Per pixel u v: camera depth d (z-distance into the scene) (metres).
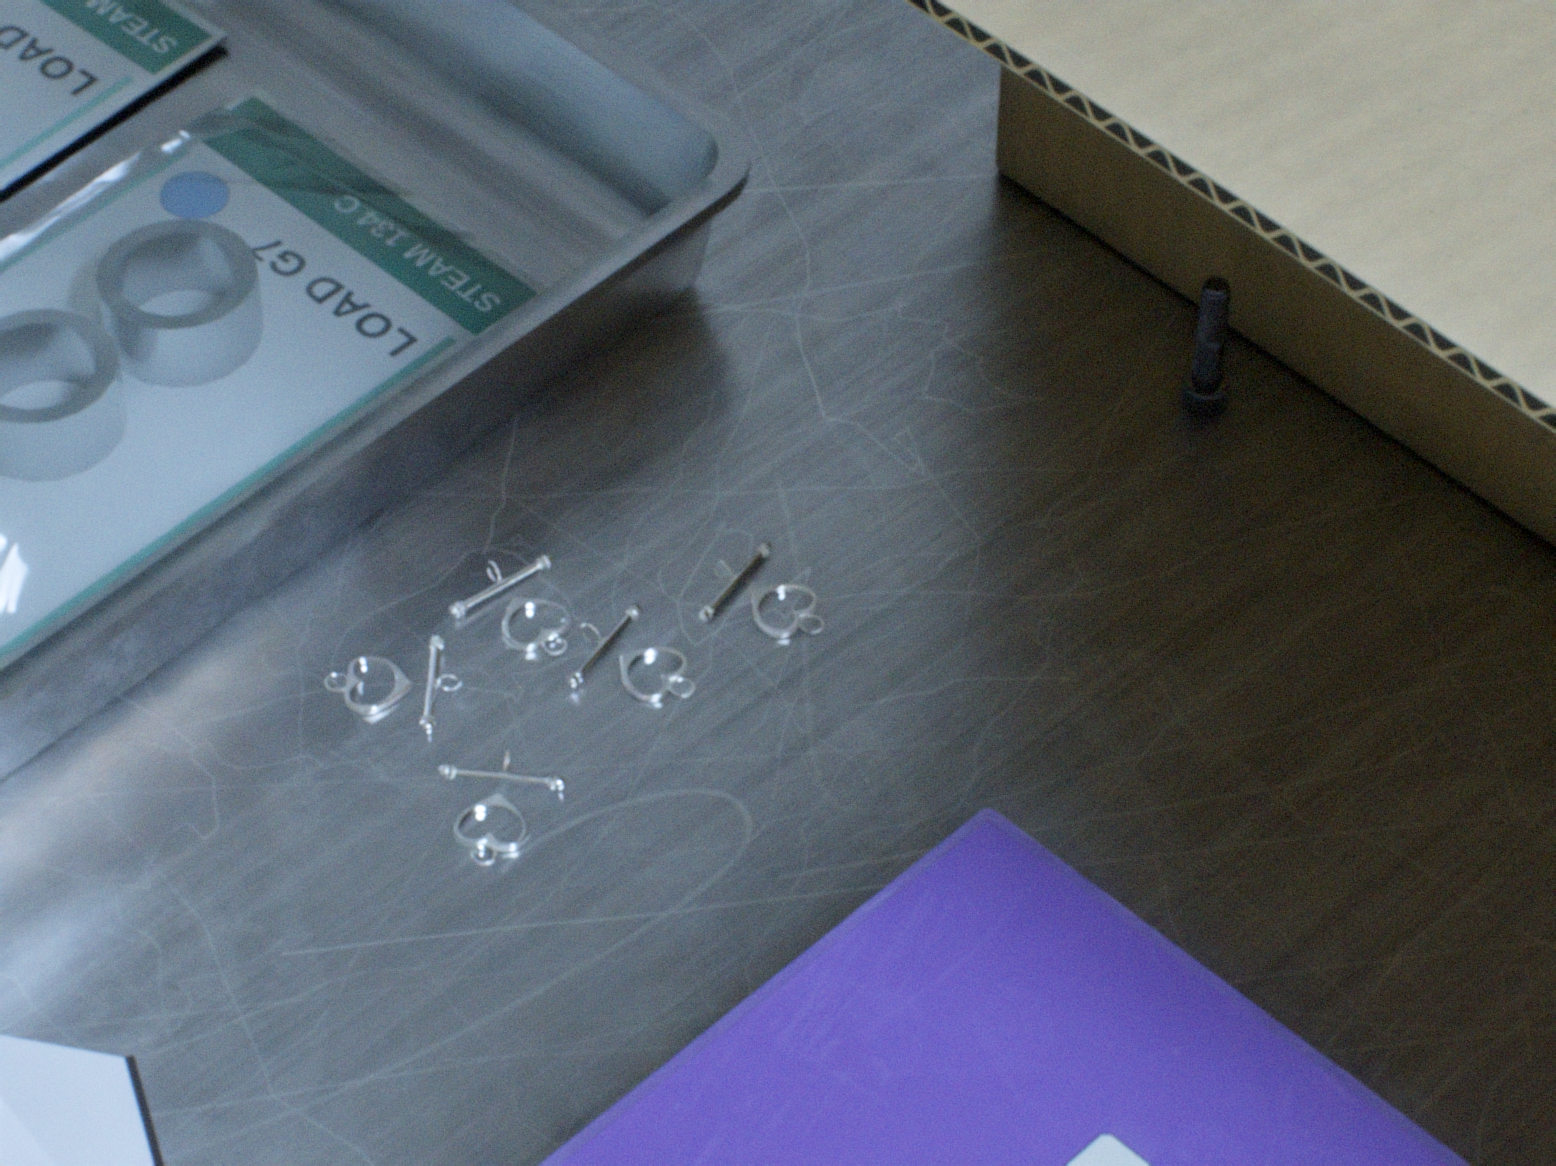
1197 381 0.888
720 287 0.916
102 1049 0.785
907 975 0.775
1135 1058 0.763
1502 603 0.858
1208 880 0.812
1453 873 0.813
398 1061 0.783
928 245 0.924
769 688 0.842
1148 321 0.910
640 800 0.824
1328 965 0.799
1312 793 0.826
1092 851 0.816
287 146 0.937
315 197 0.927
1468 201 0.608
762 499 0.875
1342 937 0.803
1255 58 0.627
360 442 0.836
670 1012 0.791
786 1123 0.754
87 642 0.803
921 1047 0.765
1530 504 0.864
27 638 0.844
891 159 0.942
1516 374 0.579
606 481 0.878
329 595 0.858
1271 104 0.619
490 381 0.868
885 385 0.897
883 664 0.846
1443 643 0.851
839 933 0.782
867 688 0.842
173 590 0.814
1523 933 0.804
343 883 0.810
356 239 0.918
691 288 0.915
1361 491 0.878
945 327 0.908
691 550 0.866
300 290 0.881
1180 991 0.773
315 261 0.914
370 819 0.820
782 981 0.775
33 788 0.825
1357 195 0.605
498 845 0.814
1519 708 0.840
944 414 0.891
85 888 0.809
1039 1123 0.754
